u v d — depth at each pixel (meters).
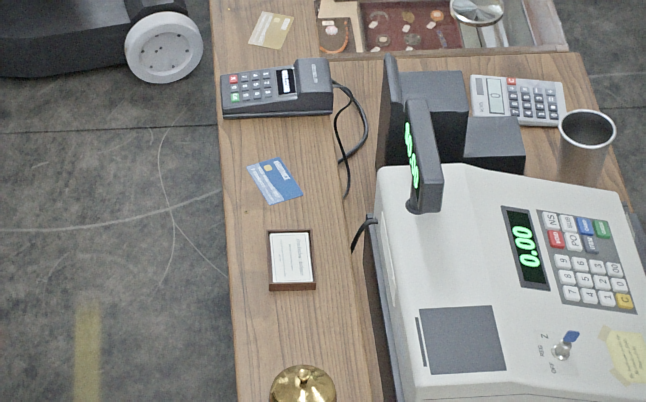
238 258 2.033
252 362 1.907
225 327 3.333
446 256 1.968
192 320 3.345
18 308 3.354
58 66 3.848
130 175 3.666
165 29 3.783
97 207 3.585
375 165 2.365
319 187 2.135
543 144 2.429
